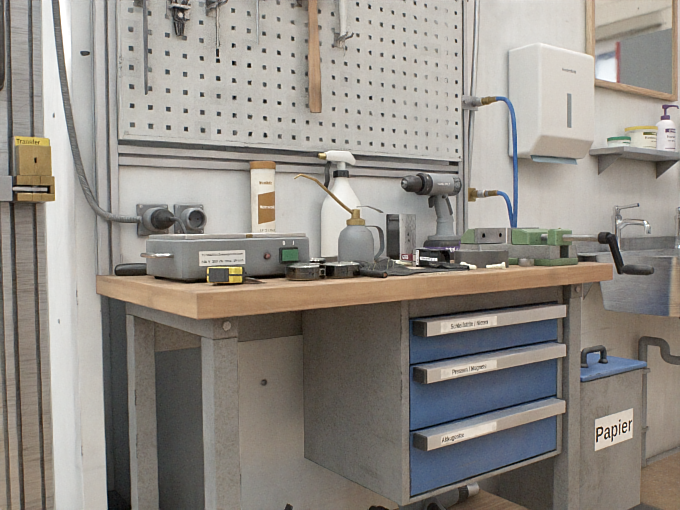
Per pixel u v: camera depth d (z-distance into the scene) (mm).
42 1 1530
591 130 2215
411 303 1304
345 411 1446
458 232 1925
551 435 1572
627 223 2407
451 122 1873
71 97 1349
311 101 1561
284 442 1707
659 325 2748
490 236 1665
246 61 1498
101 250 1339
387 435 1334
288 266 1159
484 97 1900
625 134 2517
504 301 1462
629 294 2192
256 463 1661
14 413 1273
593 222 2457
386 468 1339
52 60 1467
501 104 2149
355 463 1423
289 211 1605
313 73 1557
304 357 1571
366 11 1689
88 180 1369
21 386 1332
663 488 2411
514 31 2177
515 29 2180
